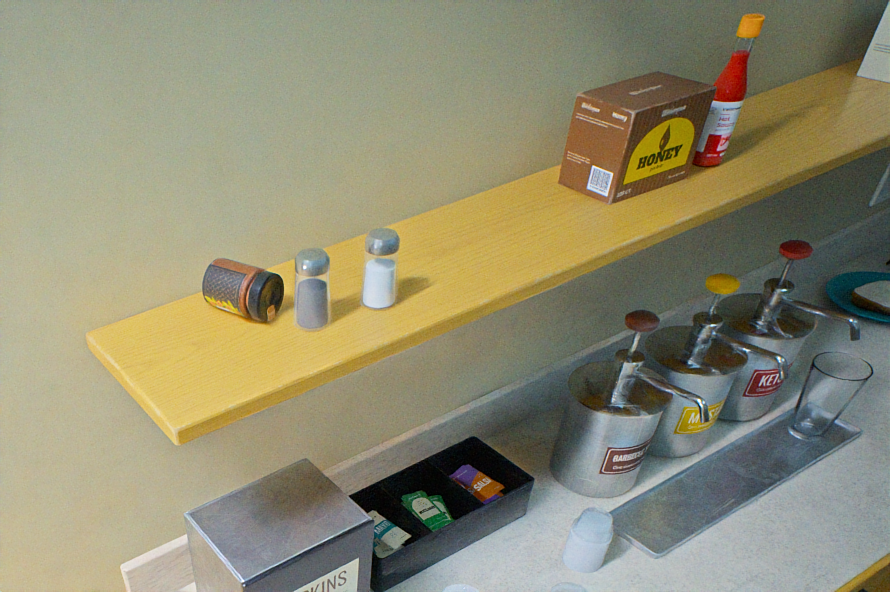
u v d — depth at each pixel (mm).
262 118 893
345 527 990
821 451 1412
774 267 1702
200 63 819
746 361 1313
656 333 1389
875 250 1912
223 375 847
